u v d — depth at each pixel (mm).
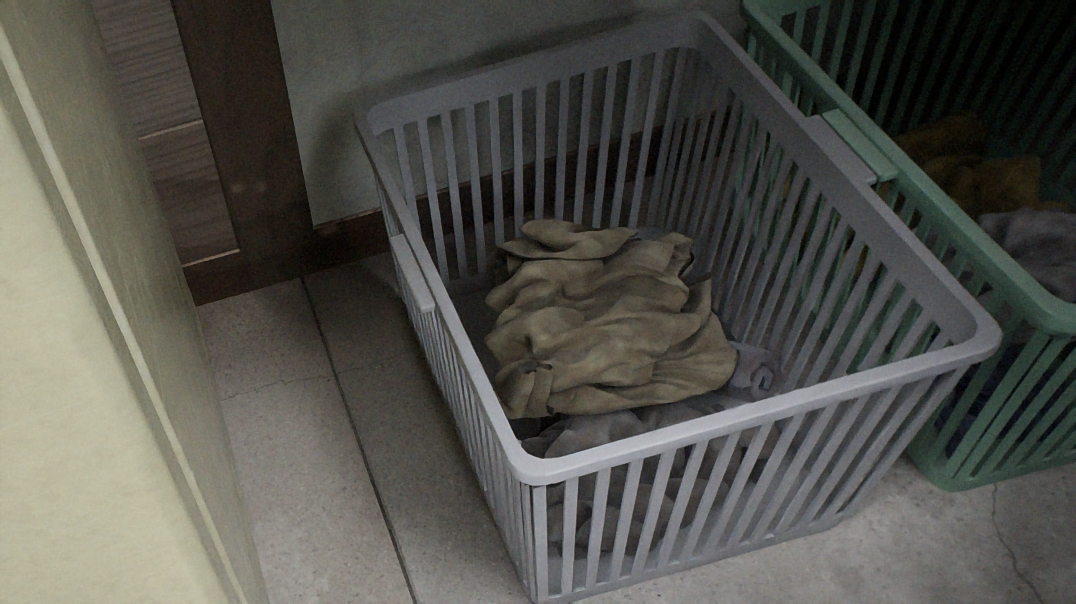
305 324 1199
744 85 931
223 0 953
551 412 944
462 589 966
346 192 1161
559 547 933
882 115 1118
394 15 1006
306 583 997
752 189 1097
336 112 1077
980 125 1101
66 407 403
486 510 1012
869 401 862
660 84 1138
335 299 1213
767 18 957
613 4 1051
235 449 1108
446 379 1016
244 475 1086
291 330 1197
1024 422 842
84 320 373
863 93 1093
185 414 627
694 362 955
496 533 995
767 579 923
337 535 1023
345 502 1045
